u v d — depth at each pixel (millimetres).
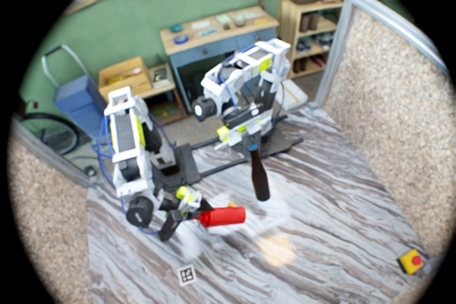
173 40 1526
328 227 793
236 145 622
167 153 789
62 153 1995
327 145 990
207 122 2088
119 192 467
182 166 946
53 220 670
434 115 538
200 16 1681
